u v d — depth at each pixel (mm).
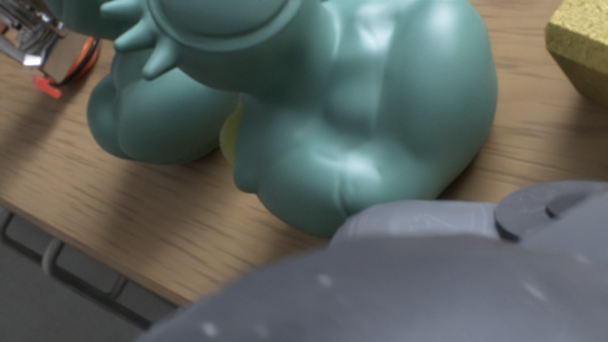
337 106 234
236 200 312
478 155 251
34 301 1404
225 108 301
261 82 229
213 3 210
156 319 1558
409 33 228
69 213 384
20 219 1368
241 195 312
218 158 332
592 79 214
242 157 247
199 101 296
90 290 665
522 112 249
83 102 432
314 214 233
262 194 247
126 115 304
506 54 264
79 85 445
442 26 225
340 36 237
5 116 489
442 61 222
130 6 223
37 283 1403
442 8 228
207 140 310
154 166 358
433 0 232
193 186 333
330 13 241
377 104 230
